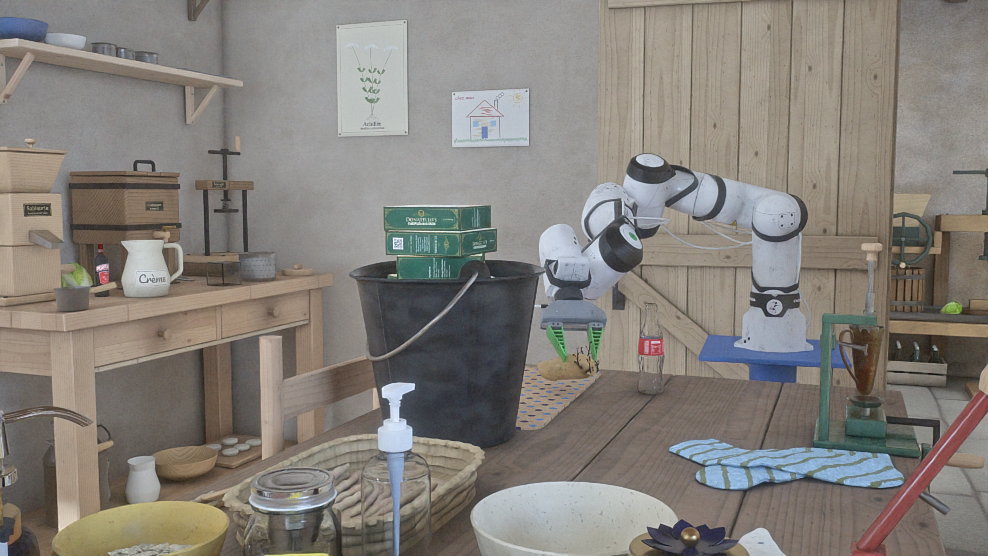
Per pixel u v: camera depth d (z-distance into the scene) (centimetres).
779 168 276.8
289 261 356.9
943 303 562.1
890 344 584.9
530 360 322.8
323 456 120.2
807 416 156.0
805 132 273.9
